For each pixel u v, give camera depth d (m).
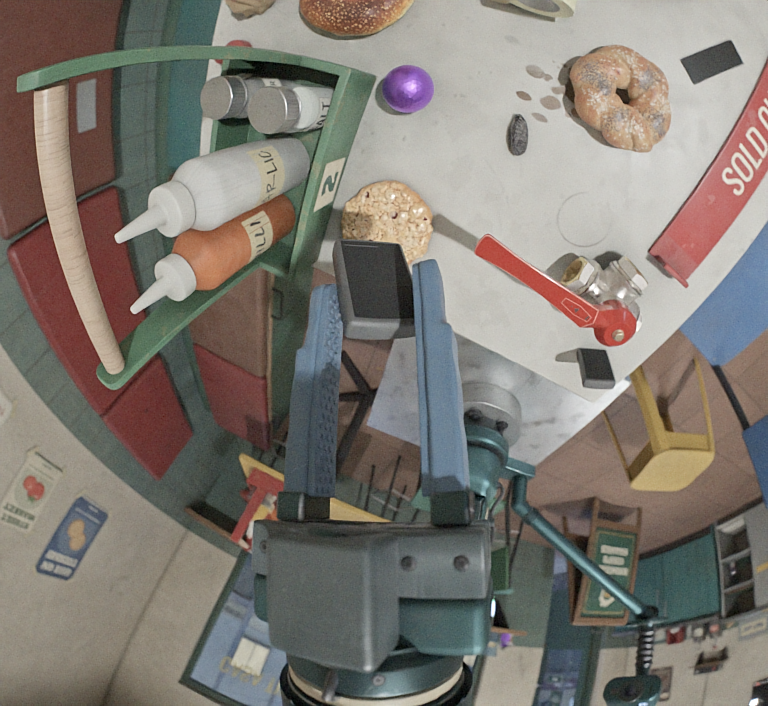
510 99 0.200
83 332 0.625
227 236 0.239
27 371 0.480
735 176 0.150
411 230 0.292
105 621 0.906
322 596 0.062
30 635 0.335
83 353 0.646
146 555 1.349
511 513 2.302
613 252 0.257
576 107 0.176
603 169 0.211
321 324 0.139
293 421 0.122
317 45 0.199
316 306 0.143
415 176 0.272
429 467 0.099
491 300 0.339
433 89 0.197
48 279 0.451
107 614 0.934
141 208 0.705
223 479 2.257
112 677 0.861
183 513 1.763
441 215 0.292
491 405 0.466
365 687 0.056
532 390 0.481
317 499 0.114
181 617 1.453
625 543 1.651
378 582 0.064
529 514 0.445
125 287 0.735
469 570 0.073
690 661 1.169
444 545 0.078
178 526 1.728
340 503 0.999
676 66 0.119
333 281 1.309
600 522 1.730
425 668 0.062
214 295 0.268
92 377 0.708
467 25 0.163
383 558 0.069
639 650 0.274
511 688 1.647
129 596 1.174
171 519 1.603
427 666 0.062
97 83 0.308
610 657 1.879
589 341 0.330
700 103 0.129
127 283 0.737
